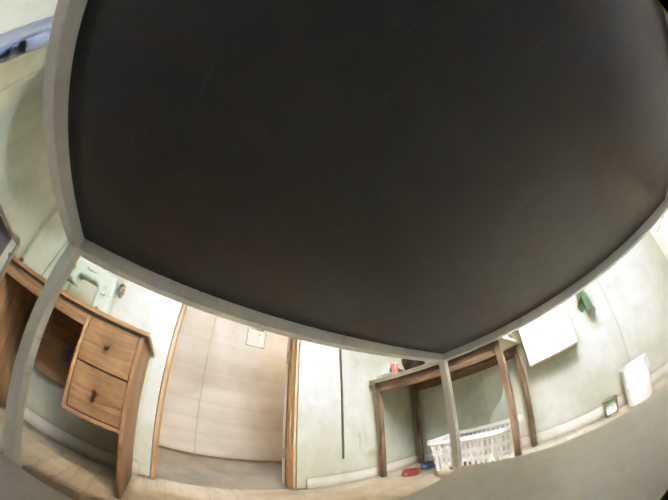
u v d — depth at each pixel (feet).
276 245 1.229
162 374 3.309
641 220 0.924
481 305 1.869
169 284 1.459
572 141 0.654
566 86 0.471
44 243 2.551
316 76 0.623
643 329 1.550
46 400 1.364
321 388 5.150
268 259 1.316
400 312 1.856
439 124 0.733
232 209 1.037
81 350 1.733
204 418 5.725
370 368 6.371
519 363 4.101
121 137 0.683
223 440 5.598
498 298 1.793
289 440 4.033
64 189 0.721
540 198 0.945
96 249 1.168
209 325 7.780
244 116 0.715
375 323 2.007
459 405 5.112
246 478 3.614
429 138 0.781
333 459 4.087
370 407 5.541
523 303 1.951
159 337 3.663
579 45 0.298
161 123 0.683
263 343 8.687
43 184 2.268
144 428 2.484
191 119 0.695
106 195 0.895
